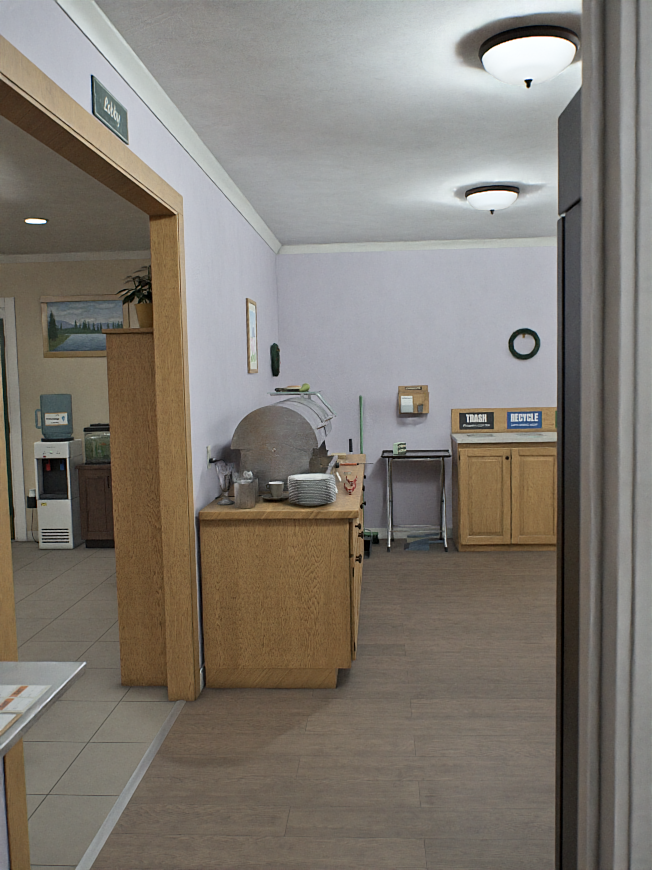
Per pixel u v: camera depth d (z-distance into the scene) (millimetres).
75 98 2293
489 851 2449
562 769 1407
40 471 6905
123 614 3794
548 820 2610
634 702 653
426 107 3310
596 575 696
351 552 3710
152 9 2361
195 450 3740
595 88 662
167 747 3184
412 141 3803
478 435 6751
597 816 714
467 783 2857
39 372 7121
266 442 4071
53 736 3300
